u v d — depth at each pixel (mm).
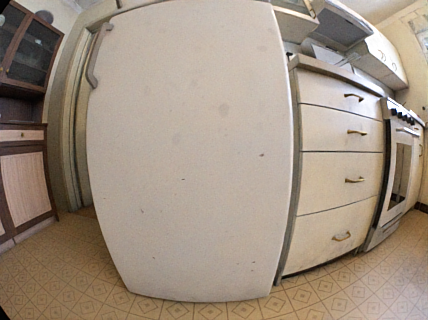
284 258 442
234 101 307
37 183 548
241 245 345
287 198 337
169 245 337
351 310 196
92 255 538
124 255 338
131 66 285
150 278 350
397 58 590
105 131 300
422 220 336
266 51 296
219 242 341
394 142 355
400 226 479
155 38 279
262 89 307
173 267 346
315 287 396
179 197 324
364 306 175
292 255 421
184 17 274
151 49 283
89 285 334
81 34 730
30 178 478
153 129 306
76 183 1057
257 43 293
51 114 828
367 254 444
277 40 292
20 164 382
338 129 380
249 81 304
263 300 399
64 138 894
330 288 357
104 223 325
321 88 364
